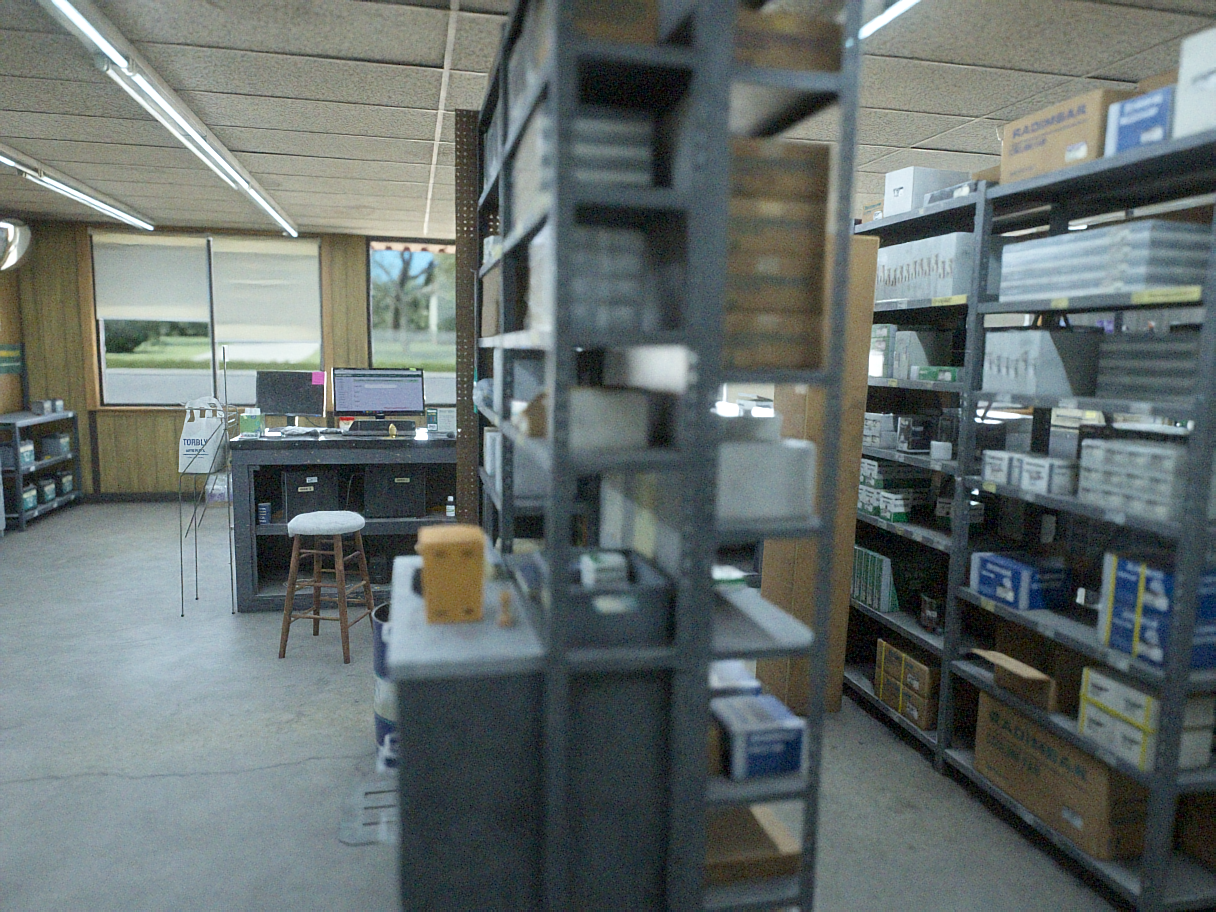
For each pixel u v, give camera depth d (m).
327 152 4.875
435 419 5.481
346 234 8.370
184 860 2.541
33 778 3.001
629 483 2.265
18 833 2.664
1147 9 2.688
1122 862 2.449
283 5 2.789
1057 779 2.599
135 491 8.258
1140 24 2.813
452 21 2.888
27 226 7.278
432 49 3.187
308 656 4.231
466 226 3.305
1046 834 2.631
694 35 1.713
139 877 2.456
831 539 1.798
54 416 7.482
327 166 5.255
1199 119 2.107
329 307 8.412
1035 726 2.688
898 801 2.955
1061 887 2.490
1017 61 3.184
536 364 2.796
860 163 4.912
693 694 1.775
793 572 3.518
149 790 2.935
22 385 7.861
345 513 4.333
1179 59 3.138
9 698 3.668
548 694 1.705
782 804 2.921
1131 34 2.900
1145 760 2.283
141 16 2.905
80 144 4.798
